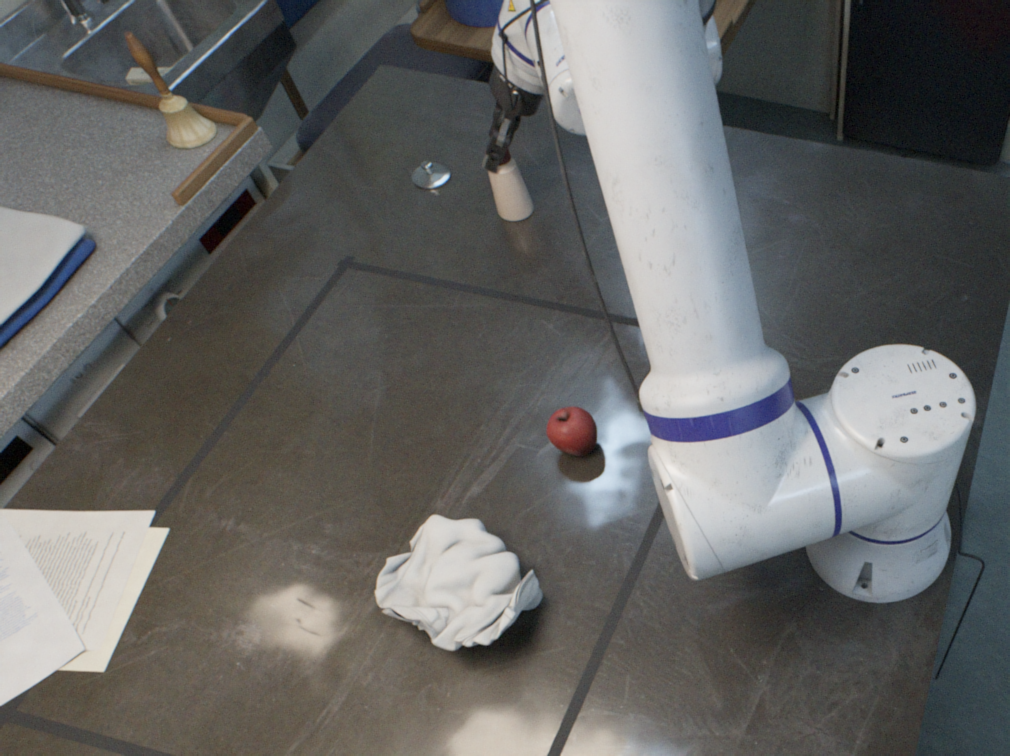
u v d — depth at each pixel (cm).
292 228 138.4
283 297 131.1
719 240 71.9
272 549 110.1
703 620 106.3
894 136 278.0
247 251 135.7
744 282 75.6
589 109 66.3
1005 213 142.8
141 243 129.4
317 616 105.7
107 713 99.5
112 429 118.8
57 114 143.7
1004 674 198.0
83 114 143.8
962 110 264.3
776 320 130.5
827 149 150.0
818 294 133.2
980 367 126.7
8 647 103.0
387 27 245.0
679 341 75.6
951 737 190.6
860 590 107.0
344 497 114.1
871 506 88.8
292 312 129.7
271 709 100.0
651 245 70.9
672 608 107.0
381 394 122.4
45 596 106.3
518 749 98.2
